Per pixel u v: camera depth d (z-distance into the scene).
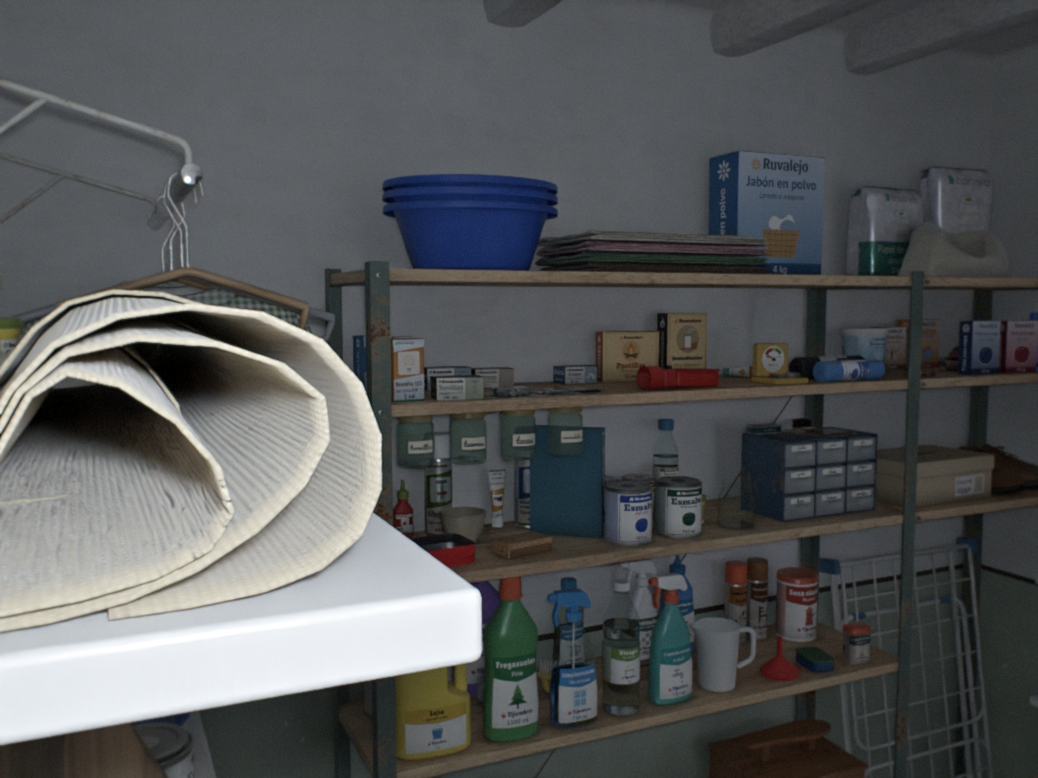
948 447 2.542
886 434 2.676
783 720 2.596
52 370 0.236
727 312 2.402
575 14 2.155
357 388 0.244
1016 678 2.747
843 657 2.262
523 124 2.122
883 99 2.570
